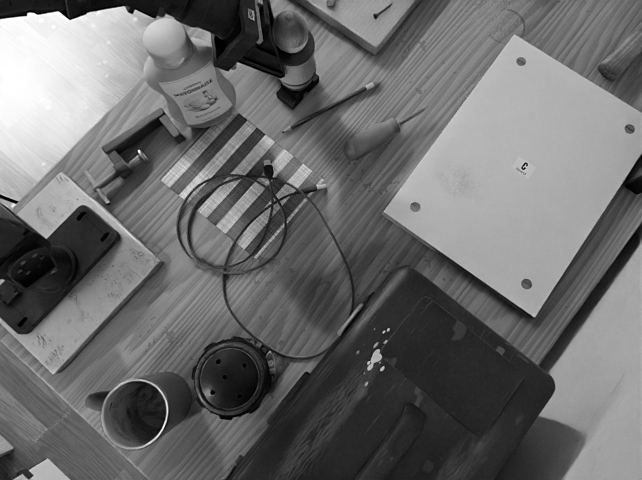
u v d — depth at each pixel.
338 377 0.445
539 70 0.683
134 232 0.655
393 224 0.657
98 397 0.560
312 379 0.451
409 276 0.464
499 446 0.433
